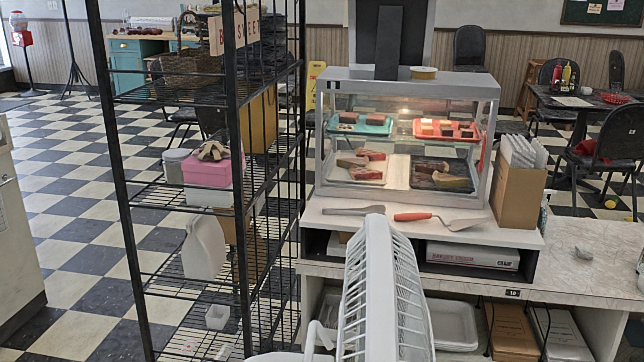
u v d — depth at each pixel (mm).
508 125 3941
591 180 4062
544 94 3767
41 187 3798
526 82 5634
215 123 3336
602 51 5534
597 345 1491
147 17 6273
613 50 5177
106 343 2182
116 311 2396
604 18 5396
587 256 1476
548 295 1343
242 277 1311
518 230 1374
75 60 6840
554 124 5662
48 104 6295
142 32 5927
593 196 3756
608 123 2909
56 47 6817
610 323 1416
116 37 5928
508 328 1613
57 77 6999
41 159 4384
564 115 4265
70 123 5477
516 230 1374
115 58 6064
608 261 1480
